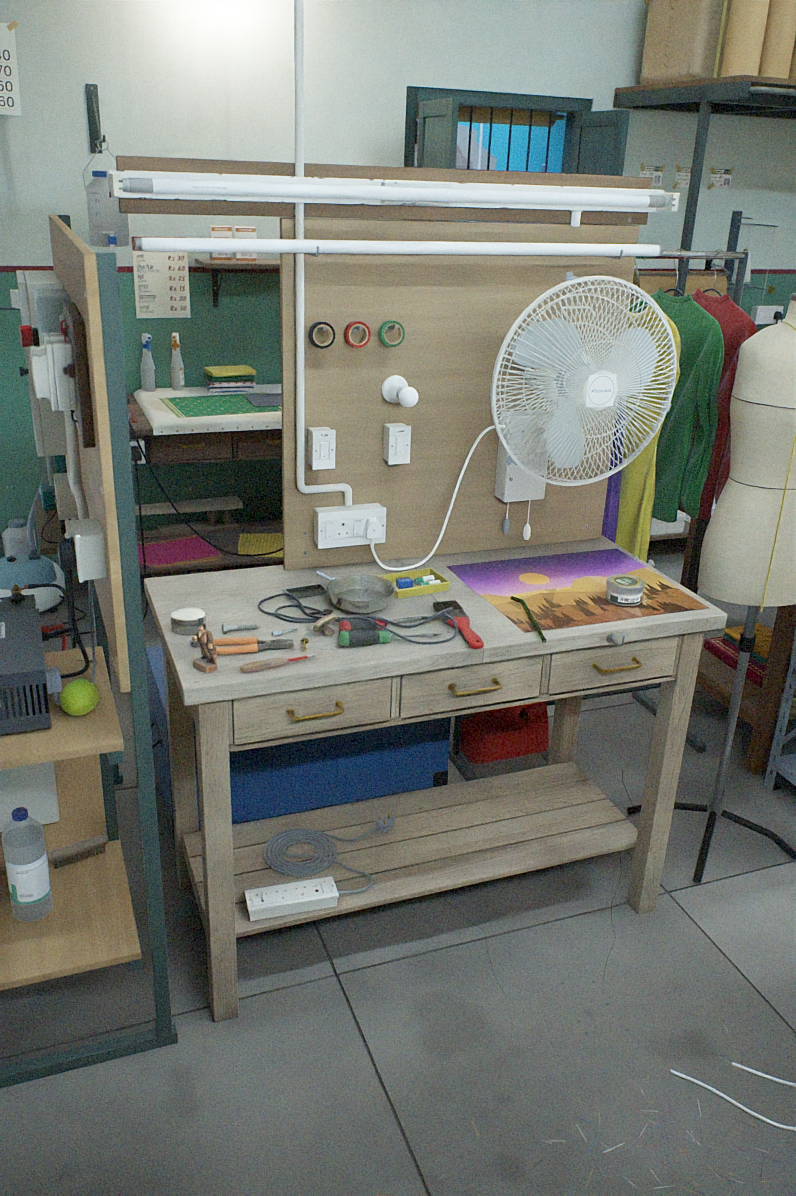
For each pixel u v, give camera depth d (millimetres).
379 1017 2202
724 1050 2154
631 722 3435
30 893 2026
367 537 2301
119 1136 1911
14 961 1953
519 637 2053
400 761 2846
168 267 4079
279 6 3863
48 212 3852
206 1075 2045
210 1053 2096
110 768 2234
